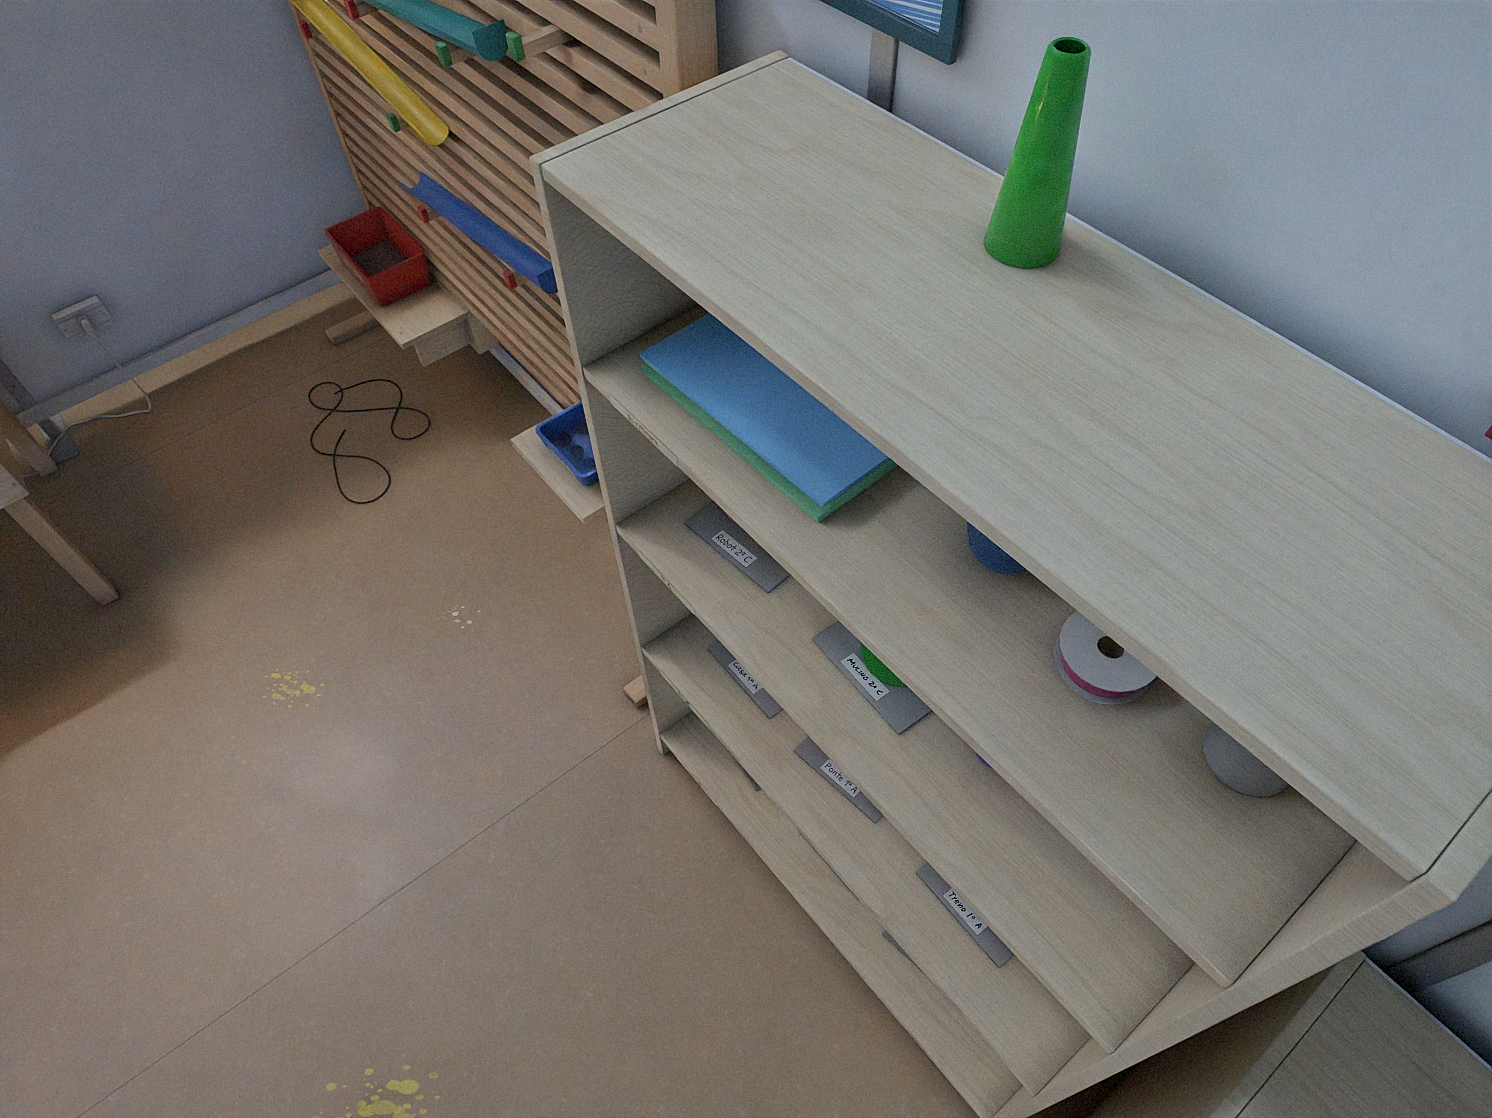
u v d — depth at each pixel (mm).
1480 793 518
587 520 1612
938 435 687
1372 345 717
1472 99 582
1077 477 660
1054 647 877
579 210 973
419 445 2536
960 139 933
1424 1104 960
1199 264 798
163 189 2373
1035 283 784
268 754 2017
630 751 2000
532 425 2567
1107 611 595
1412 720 545
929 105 941
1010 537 632
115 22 2089
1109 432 684
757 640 1242
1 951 1786
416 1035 1686
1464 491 644
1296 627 584
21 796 1973
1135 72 752
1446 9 568
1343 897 627
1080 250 809
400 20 1697
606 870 1853
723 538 1335
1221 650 576
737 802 1824
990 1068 1542
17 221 2210
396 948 1776
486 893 1833
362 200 2731
